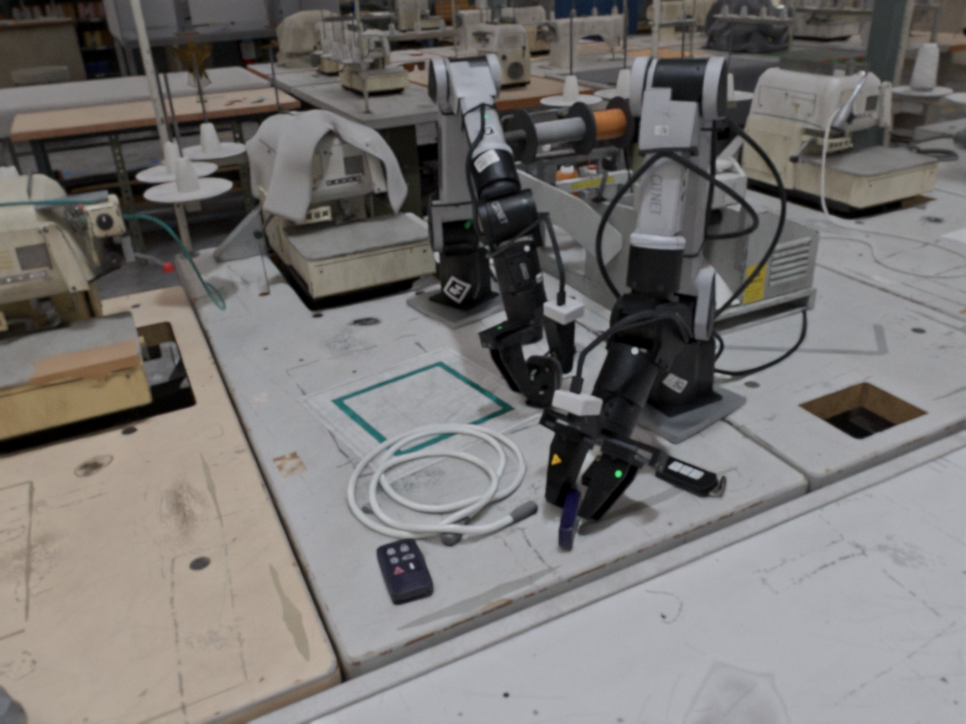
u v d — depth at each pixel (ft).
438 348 4.096
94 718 2.149
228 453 3.292
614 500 2.739
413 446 3.274
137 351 3.409
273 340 4.264
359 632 2.387
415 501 2.951
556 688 2.224
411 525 2.740
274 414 3.563
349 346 4.160
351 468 3.160
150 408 5.245
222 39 23.084
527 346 4.074
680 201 2.731
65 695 2.221
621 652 2.329
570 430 2.827
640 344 2.834
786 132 6.041
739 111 13.148
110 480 3.151
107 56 35.293
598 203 4.285
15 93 13.787
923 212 5.774
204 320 4.543
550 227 3.150
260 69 16.050
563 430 2.843
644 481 3.005
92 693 2.223
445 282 4.432
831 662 2.267
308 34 15.963
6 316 3.697
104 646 2.377
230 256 5.423
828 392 3.540
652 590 2.548
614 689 2.213
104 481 3.147
